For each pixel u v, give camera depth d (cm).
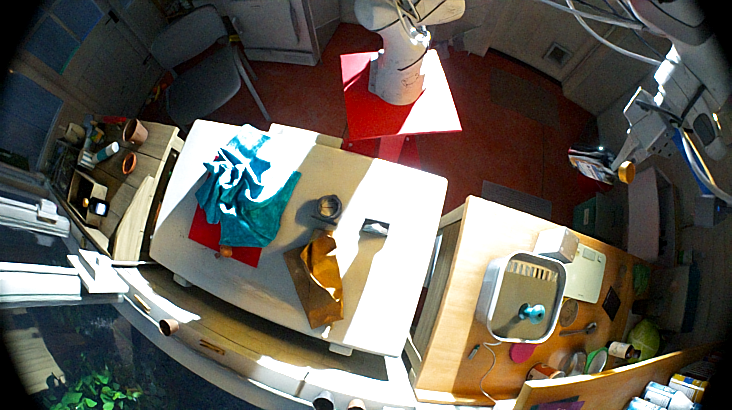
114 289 40.6
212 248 61.9
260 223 61.9
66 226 50.0
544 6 111.6
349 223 64.0
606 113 151.9
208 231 62.7
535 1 111.9
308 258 61.4
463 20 147.5
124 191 64.5
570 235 49.2
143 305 48.8
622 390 16.2
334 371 56.6
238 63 116.9
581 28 107.9
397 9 38.8
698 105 6.6
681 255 54.3
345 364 63.0
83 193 60.3
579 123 167.0
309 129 161.2
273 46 155.6
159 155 66.9
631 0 8.2
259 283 60.8
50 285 19.9
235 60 116.8
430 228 63.8
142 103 167.7
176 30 94.6
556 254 50.0
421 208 64.8
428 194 65.5
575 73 150.1
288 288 60.7
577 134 164.6
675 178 68.8
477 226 60.9
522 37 151.4
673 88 9.2
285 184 65.1
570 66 150.4
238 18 122.6
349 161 67.1
